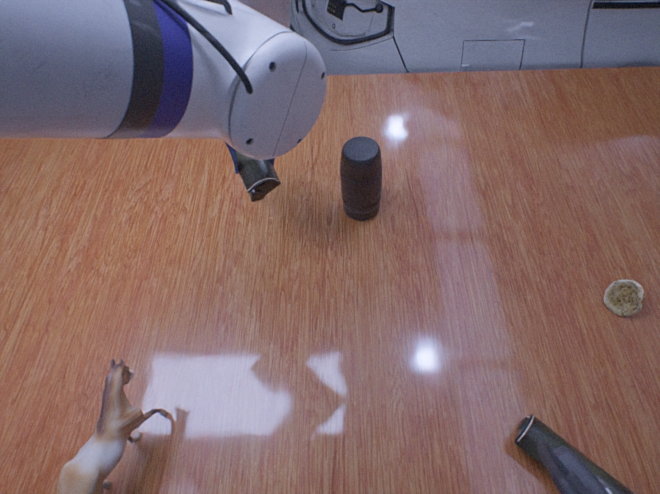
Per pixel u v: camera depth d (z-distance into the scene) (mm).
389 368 729
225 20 292
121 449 580
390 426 678
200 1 285
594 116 1053
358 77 1162
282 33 309
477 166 974
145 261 860
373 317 780
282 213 916
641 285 800
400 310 786
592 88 1110
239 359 745
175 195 952
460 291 804
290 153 1013
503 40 1245
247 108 306
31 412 706
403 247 861
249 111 308
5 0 191
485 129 1039
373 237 876
